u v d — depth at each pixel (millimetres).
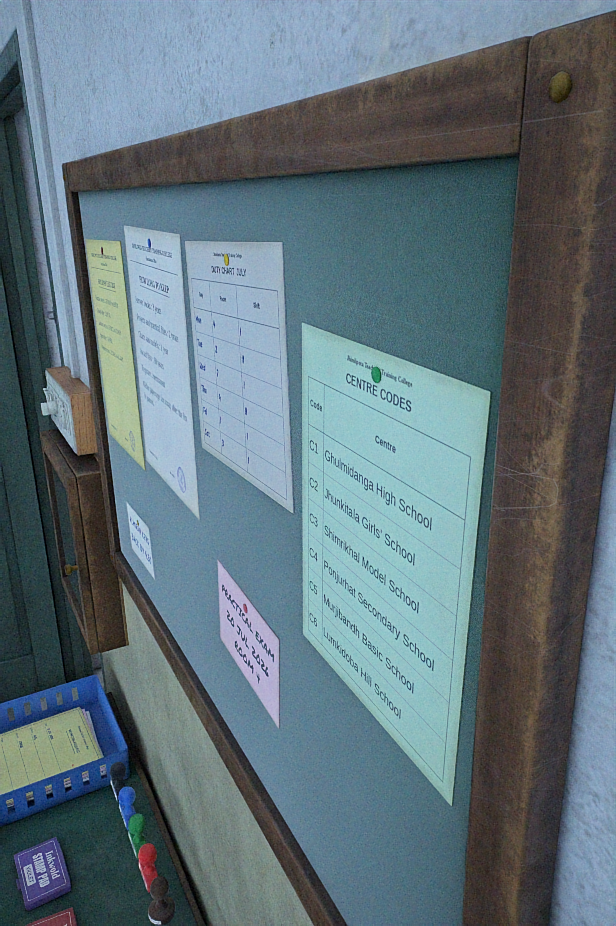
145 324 848
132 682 1477
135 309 877
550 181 266
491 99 285
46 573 2740
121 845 1308
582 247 259
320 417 487
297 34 462
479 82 290
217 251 603
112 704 1670
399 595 434
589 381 278
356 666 503
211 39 582
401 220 370
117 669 1632
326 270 448
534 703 325
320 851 631
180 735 1145
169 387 803
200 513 783
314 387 487
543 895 373
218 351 643
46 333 2568
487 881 383
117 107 854
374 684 484
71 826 1350
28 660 2814
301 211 464
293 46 469
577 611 317
